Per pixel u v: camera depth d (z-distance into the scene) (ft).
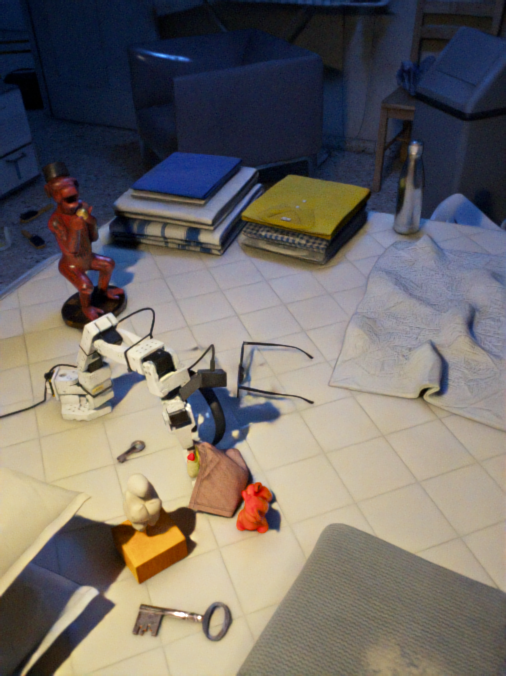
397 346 4.539
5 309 5.108
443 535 3.298
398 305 4.905
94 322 3.507
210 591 3.088
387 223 6.082
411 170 5.539
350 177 11.688
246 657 2.647
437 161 8.758
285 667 2.503
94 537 3.356
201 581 3.132
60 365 4.065
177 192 5.637
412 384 4.194
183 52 10.316
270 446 3.831
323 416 4.021
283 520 3.402
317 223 5.399
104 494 3.581
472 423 3.932
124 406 4.153
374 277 5.184
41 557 3.270
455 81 8.248
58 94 14.446
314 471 3.665
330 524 3.097
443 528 3.332
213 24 12.511
